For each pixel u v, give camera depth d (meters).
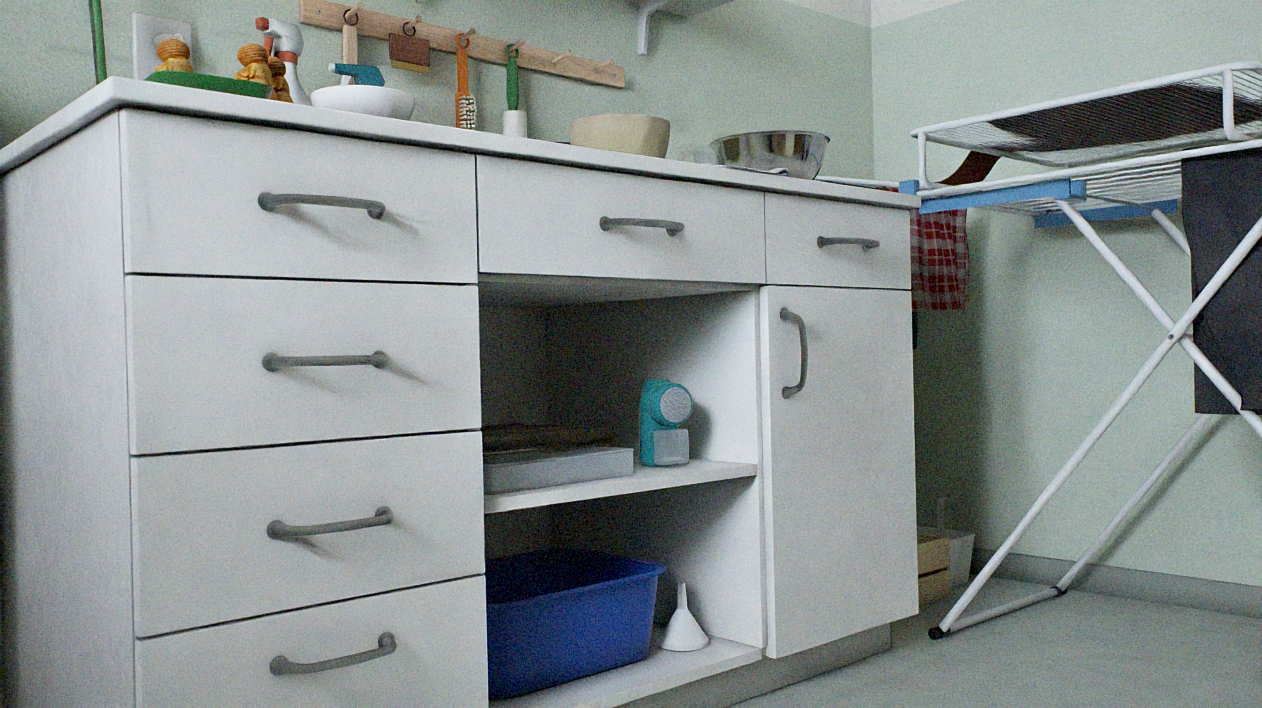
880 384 1.904
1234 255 1.691
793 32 2.667
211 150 1.108
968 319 2.693
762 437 1.717
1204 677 1.831
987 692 1.771
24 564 1.387
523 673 1.493
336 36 1.835
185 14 1.665
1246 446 2.228
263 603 1.140
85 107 1.092
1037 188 1.944
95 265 1.132
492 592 1.765
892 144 2.849
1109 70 2.419
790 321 1.737
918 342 2.803
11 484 1.431
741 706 1.726
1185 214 1.752
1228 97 1.644
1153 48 2.348
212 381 1.106
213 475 1.105
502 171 1.354
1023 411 2.590
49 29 1.538
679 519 1.846
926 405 2.789
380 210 1.200
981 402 2.672
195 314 1.095
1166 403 2.343
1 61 1.497
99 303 1.125
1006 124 2.036
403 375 1.255
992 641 2.073
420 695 1.267
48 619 1.304
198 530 1.095
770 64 2.606
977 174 2.297
